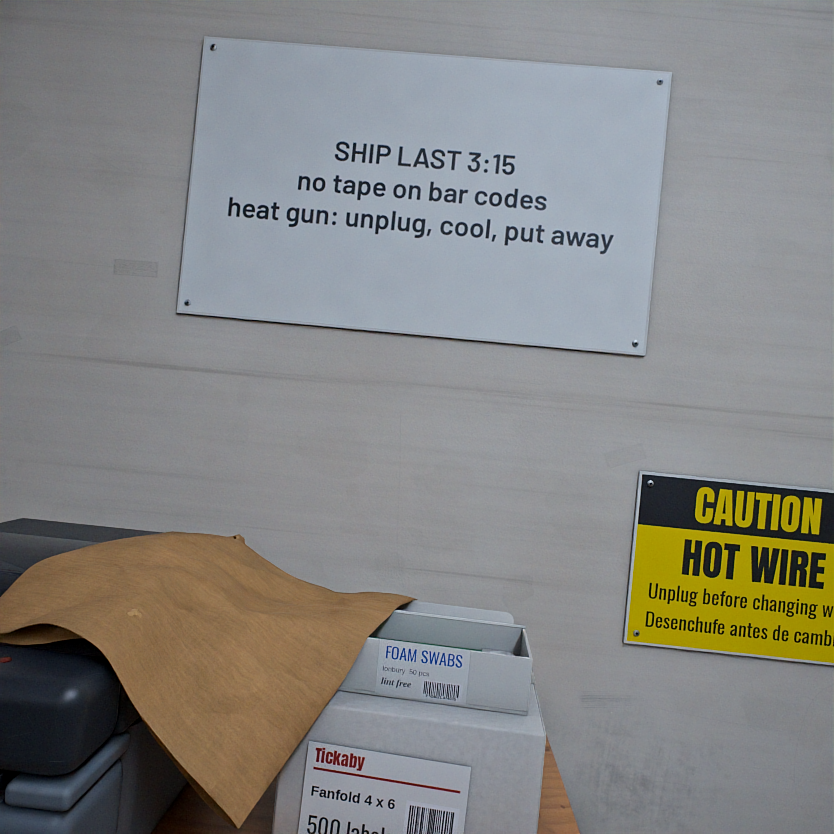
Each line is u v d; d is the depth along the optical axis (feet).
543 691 2.308
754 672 2.284
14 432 2.386
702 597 2.281
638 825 2.291
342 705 1.435
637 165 2.308
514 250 2.319
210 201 2.359
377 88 2.343
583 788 2.299
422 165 2.334
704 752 2.287
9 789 1.090
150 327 2.374
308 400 2.350
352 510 2.340
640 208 2.305
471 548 2.324
